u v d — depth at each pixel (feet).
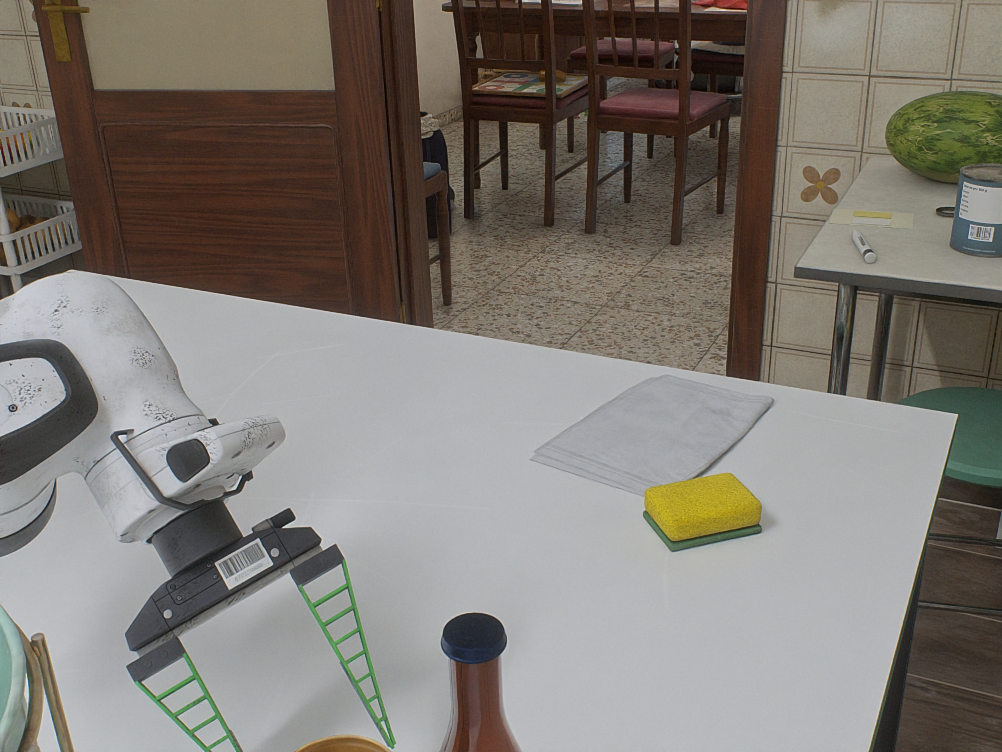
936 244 5.741
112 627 3.077
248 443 2.306
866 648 2.893
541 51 17.124
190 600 2.367
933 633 6.794
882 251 5.673
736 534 3.353
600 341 10.915
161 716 2.752
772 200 7.814
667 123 12.982
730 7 13.453
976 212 5.483
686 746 2.602
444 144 13.568
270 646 2.980
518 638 2.976
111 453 2.345
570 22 14.301
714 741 2.614
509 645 2.951
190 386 4.456
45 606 3.174
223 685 2.847
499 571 3.253
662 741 2.619
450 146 18.195
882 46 7.124
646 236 13.748
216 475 2.352
